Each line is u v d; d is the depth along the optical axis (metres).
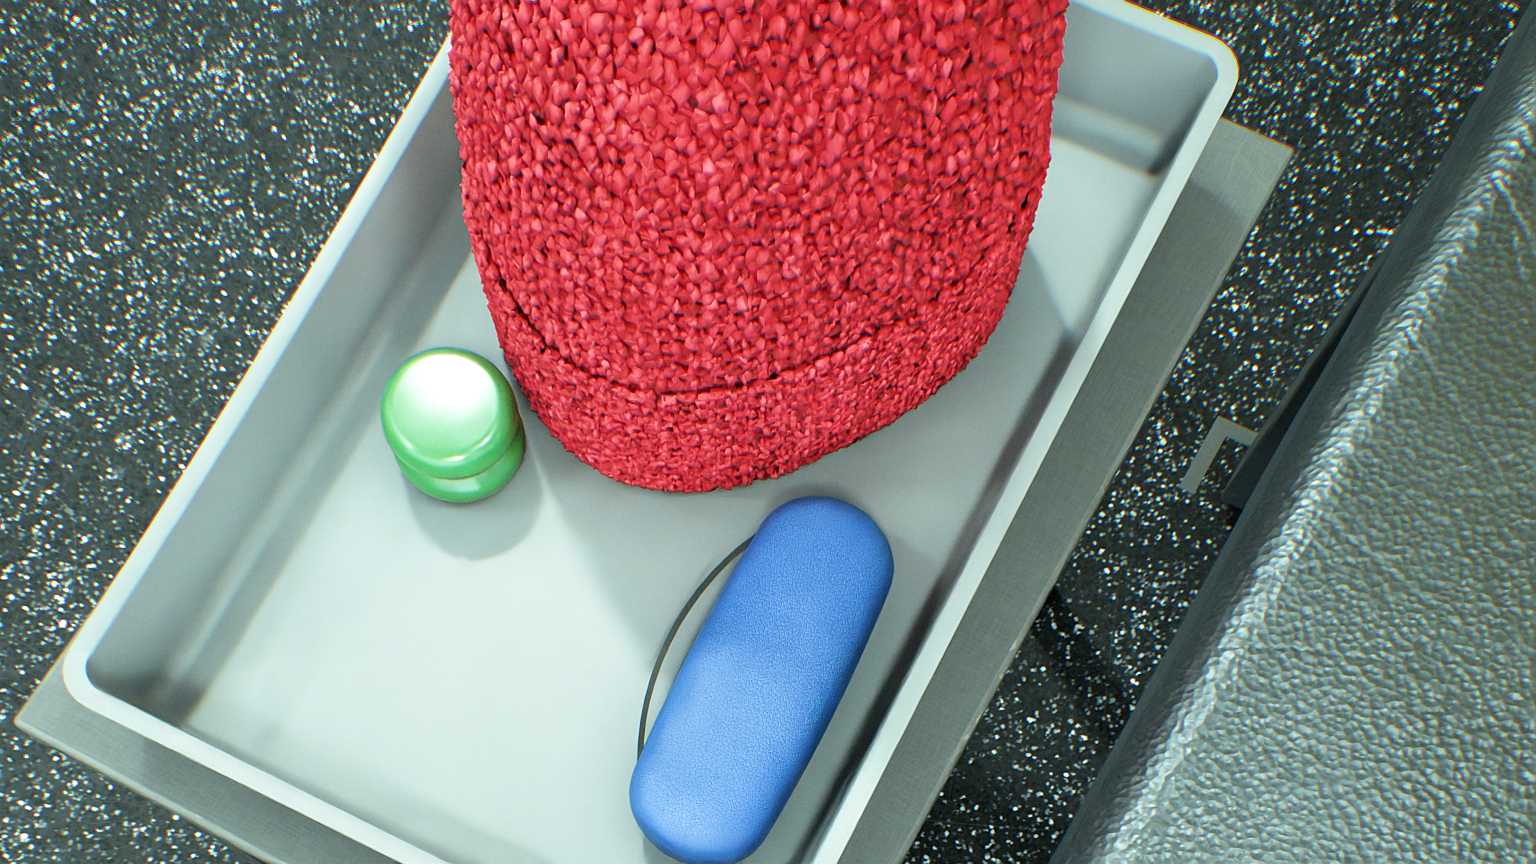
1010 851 1.058
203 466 0.590
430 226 0.659
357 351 0.646
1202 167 0.674
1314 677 0.562
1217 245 0.666
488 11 0.482
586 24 0.455
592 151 0.475
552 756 0.612
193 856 1.060
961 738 0.617
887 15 0.460
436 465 0.604
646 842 0.603
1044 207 0.666
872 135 0.484
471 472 0.609
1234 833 0.549
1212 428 1.129
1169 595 1.101
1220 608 0.579
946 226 0.539
